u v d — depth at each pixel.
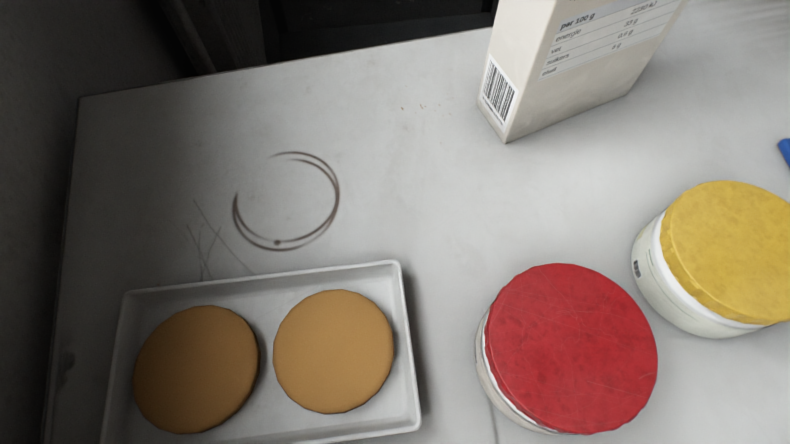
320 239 0.338
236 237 0.339
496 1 1.557
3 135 0.334
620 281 0.324
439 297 0.318
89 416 0.284
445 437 0.279
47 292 0.345
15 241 0.324
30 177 0.353
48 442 0.278
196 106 0.395
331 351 0.285
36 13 0.406
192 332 0.291
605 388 0.238
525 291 0.262
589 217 0.347
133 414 0.282
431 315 0.313
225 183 0.360
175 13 0.670
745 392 0.290
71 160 0.371
